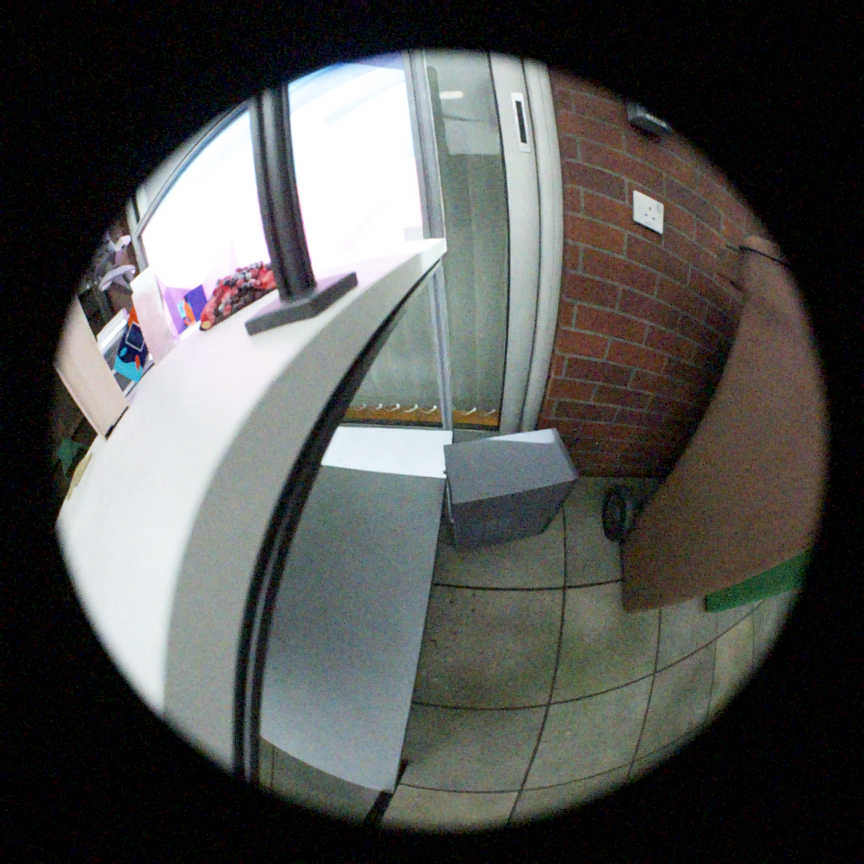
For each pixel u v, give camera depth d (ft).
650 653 1.257
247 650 0.175
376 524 2.122
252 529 0.218
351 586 1.754
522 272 1.713
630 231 0.887
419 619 1.570
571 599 2.080
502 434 3.230
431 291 1.649
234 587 0.168
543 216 1.193
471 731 1.149
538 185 1.039
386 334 0.697
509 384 2.643
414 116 0.467
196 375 0.341
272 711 0.754
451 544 2.692
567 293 1.489
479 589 2.341
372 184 1.032
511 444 2.037
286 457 0.290
